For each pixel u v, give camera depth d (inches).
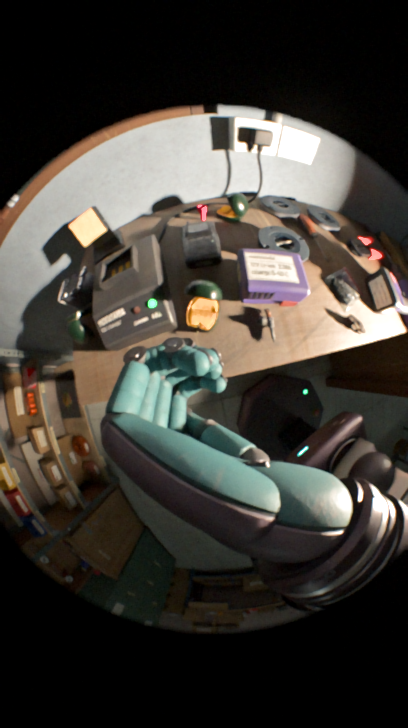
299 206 7.77
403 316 6.92
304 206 7.73
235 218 7.70
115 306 6.33
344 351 29.58
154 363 2.78
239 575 30.28
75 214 4.76
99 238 7.38
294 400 29.16
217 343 8.01
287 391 29.29
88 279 7.02
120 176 3.55
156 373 3.46
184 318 8.13
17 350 16.82
